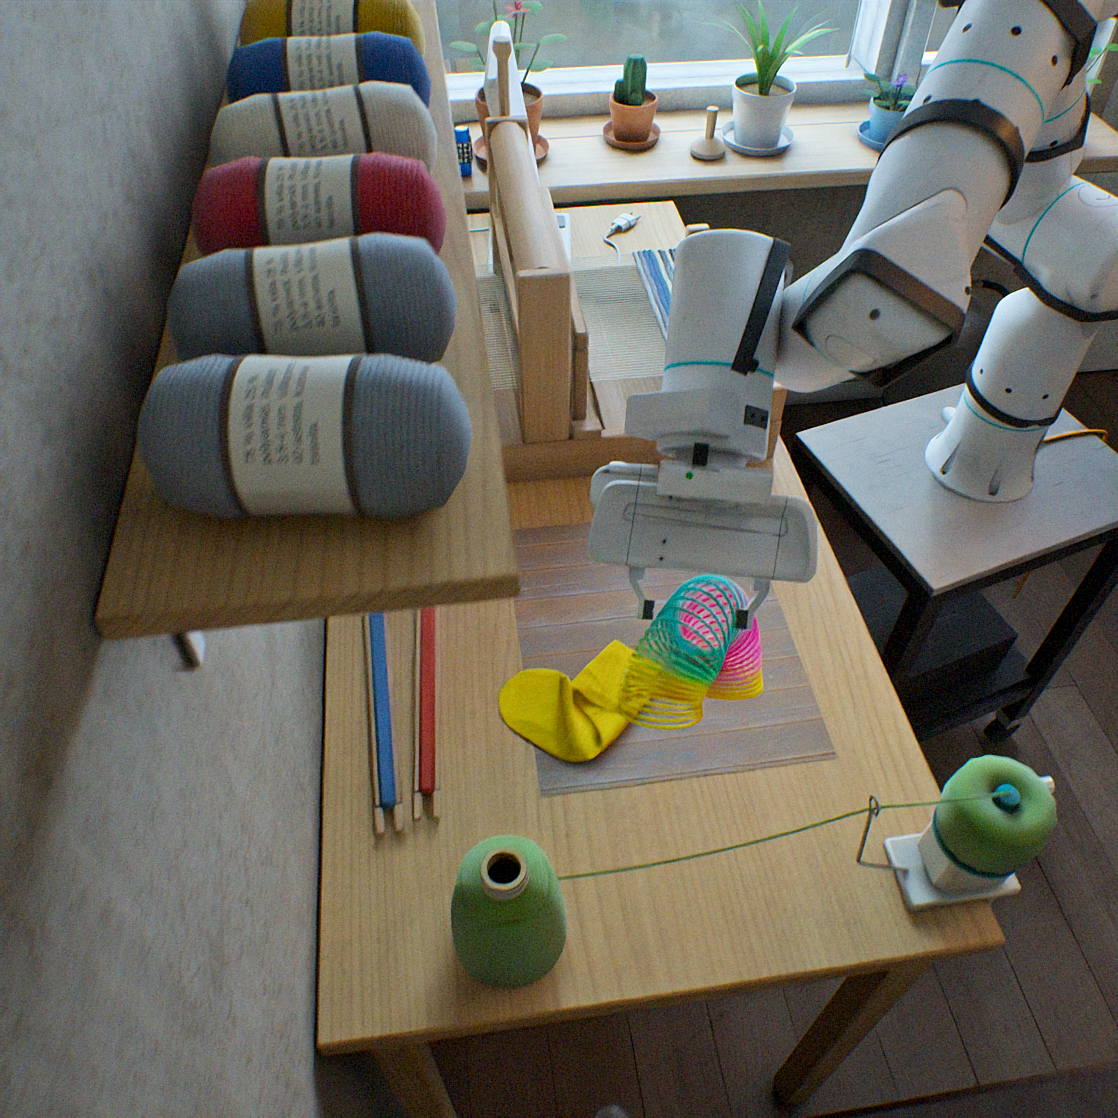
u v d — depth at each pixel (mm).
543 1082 1431
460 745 985
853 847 911
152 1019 448
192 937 519
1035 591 2092
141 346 539
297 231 558
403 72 702
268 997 665
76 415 436
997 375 1217
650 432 803
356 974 829
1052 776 1783
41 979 346
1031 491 1346
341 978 827
